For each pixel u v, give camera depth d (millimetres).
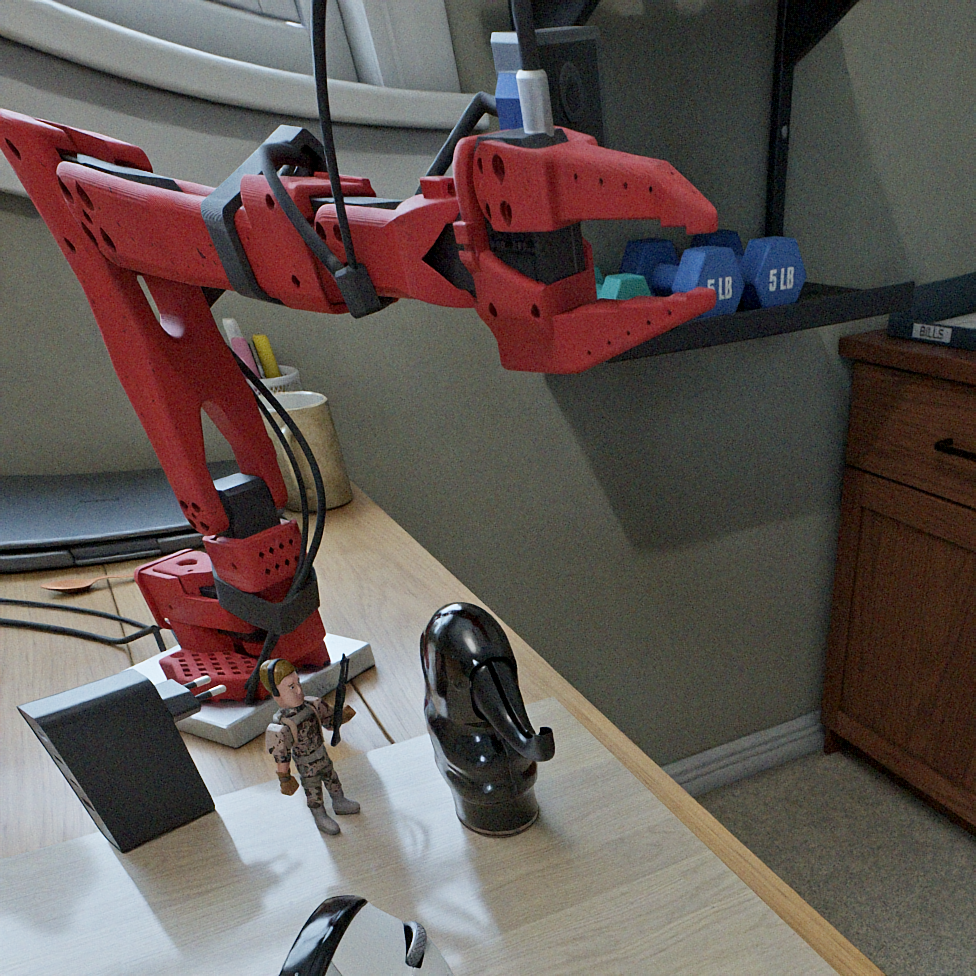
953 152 1356
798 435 1474
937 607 1459
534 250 339
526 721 416
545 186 319
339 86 958
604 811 501
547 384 1222
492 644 409
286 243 377
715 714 1739
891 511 1462
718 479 1443
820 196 1279
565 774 532
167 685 482
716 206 1212
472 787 458
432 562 818
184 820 503
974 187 1401
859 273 1370
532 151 315
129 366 460
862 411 1438
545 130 330
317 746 468
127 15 972
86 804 479
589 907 438
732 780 1854
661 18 1095
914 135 1312
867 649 1653
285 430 867
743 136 1190
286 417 522
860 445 1469
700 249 1034
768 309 1060
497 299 348
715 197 1206
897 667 1599
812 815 1755
